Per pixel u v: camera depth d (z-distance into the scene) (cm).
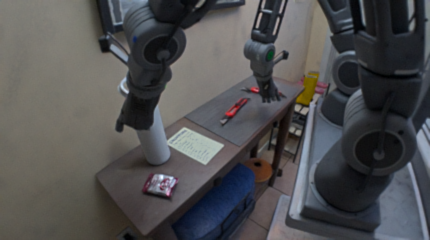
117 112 54.3
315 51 161.5
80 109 45.1
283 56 62.8
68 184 48.3
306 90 130.3
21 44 28.9
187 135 68.0
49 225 45.8
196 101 79.9
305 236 95.0
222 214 82.0
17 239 37.6
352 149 27.4
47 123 39.1
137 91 29.0
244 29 85.2
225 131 69.2
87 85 44.4
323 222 35.7
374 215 31.6
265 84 66.9
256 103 82.7
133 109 33.0
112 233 68.5
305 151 51.5
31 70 32.5
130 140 61.7
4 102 29.7
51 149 41.7
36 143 38.1
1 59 26.6
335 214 33.1
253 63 62.2
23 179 37.1
